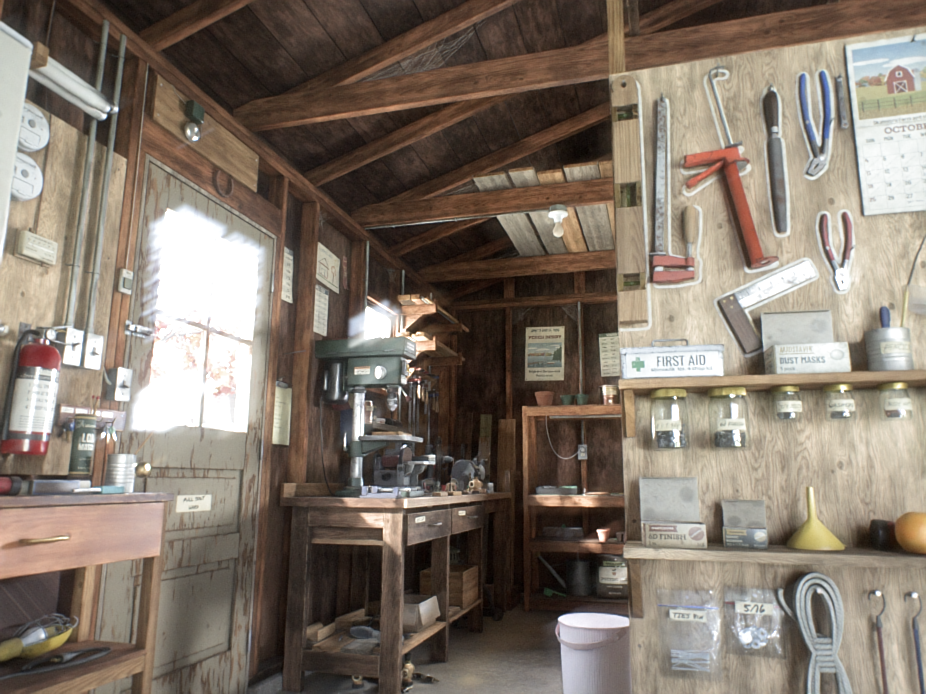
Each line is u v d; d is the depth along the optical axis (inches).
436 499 130.69
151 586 74.26
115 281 87.55
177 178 100.22
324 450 147.26
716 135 60.66
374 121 134.91
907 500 51.36
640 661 54.37
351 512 119.58
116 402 86.74
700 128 61.18
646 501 54.60
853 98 57.61
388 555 116.25
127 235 89.92
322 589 143.60
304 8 103.83
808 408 54.43
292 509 122.83
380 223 162.31
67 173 80.11
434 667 132.60
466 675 127.33
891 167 55.72
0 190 40.89
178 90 101.49
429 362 205.24
